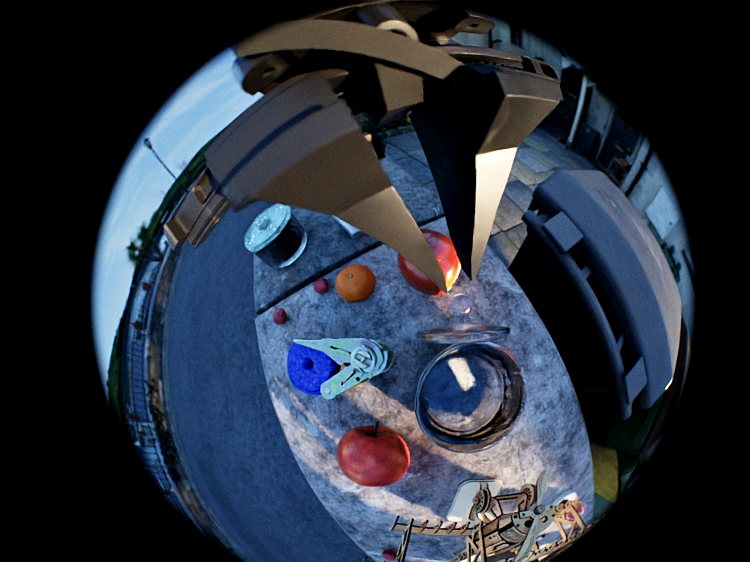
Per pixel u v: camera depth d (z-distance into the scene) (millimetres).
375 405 201
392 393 205
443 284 78
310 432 195
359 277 227
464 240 69
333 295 267
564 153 1915
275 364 239
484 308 225
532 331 203
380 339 233
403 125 2400
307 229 327
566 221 197
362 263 277
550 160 1780
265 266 315
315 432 195
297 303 272
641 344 95
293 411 209
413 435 181
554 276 300
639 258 106
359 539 112
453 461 160
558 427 144
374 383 212
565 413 149
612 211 145
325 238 309
